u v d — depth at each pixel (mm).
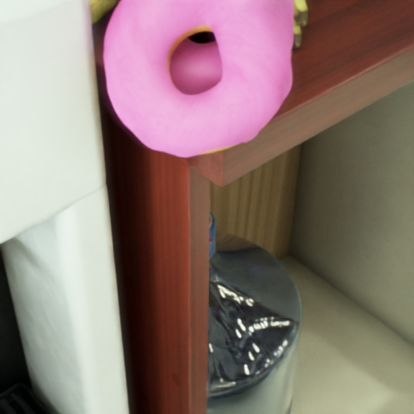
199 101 420
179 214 537
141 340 691
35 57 410
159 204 553
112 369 610
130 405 790
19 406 724
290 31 460
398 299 1345
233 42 414
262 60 413
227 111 417
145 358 703
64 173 467
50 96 430
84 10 416
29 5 393
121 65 421
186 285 577
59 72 425
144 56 418
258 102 417
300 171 1393
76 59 428
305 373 1329
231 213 1330
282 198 1411
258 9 410
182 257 562
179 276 579
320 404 1284
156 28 418
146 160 539
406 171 1197
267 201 1384
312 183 1383
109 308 566
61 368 631
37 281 578
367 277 1382
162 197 545
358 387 1308
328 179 1345
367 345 1371
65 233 501
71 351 591
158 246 583
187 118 417
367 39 533
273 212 1416
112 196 605
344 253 1402
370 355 1355
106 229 520
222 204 1299
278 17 418
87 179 482
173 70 452
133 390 764
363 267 1378
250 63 412
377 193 1268
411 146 1167
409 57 530
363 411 1274
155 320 648
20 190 451
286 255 1531
